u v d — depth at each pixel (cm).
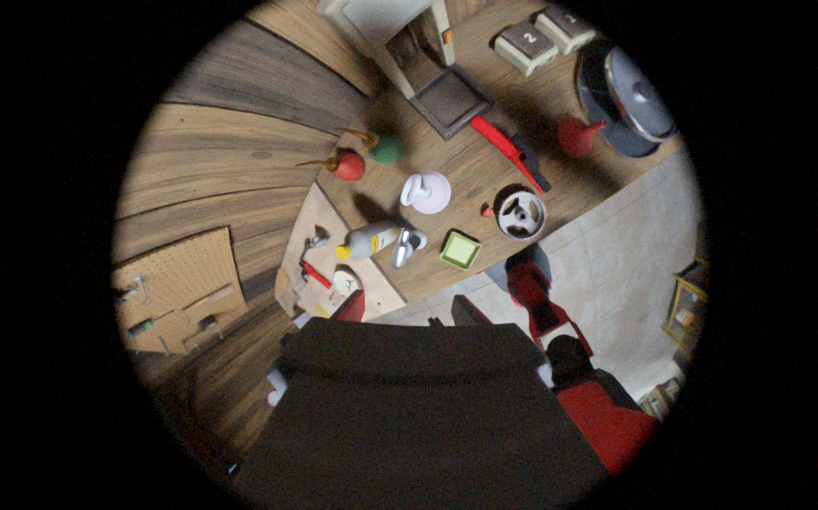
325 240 54.2
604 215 68.0
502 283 109.1
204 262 27.5
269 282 91.9
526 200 28.1
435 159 32.9
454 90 22.6
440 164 33.0
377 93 28.5
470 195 33.8
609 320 89.6
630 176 14.4
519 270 83.1
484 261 39.3
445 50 14.3
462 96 22.9
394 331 5.1
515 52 12.2
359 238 29.9
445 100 24.5
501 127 24.3
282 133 23.6
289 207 50.0
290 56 9.7
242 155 19.9
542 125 20.4
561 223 27.6
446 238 40.6
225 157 16.7
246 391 89.3
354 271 59.0
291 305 109.6
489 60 16.9
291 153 30.8
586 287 93.5
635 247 59.7
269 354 132.8
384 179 39.5
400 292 57.5
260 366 117.0
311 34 8.0
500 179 29.7
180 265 18.9
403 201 24.6
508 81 18.3
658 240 44.1
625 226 60.6
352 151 38.6
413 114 29.2
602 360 105.2
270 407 98.5
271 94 13.9
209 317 44.5
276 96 15.0
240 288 58.8
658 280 50.3
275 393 110.7
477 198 33.5
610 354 97.6
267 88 12.4
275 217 47.8
